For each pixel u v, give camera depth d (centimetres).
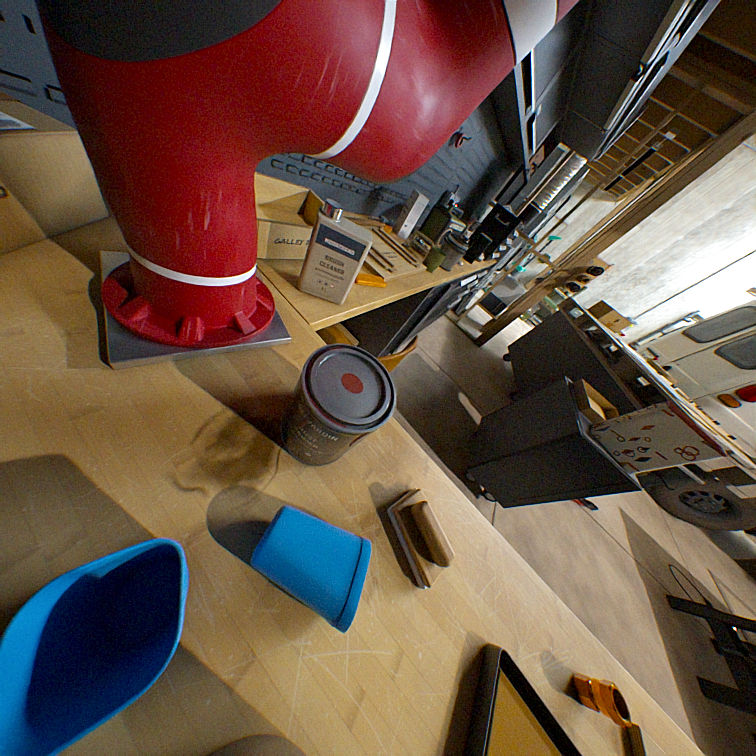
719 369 234.2
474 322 363.4
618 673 30.3
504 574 31.4
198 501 21.2
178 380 26.7
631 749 25.4
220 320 30.4
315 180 77.5
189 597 17.6
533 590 31.9
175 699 14.8
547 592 32.8
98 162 16.0
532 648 27.2
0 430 18.0
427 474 35.5
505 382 280.9
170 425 23.7
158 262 22.7
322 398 20.2
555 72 100.8
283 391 32.4
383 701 19.1
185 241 21.2
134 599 16.2
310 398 20.0
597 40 93.8
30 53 30.7
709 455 78.3
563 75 108.1
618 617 144.8
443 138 24.0
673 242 416.5
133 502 19.2
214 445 24.4
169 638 12.6
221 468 23.5
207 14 10.1
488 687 21.8
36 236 28.0
